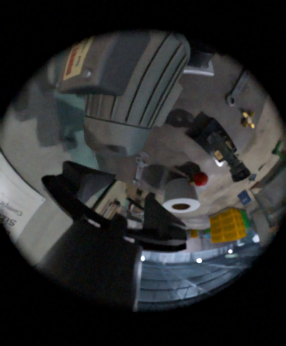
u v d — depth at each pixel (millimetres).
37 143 62
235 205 1240
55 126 93
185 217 2724
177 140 196
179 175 277
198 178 200
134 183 409
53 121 80
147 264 2956
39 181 84
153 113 88
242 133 82
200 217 2410
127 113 71
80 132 184
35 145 58
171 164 258
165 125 178
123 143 103
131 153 131
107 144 97
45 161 98
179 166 251
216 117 105
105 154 113
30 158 52
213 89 57
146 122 97
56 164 136
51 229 94
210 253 2990
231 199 1175
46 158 99
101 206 435
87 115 71
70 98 82
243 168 55
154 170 302
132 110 66
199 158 203
